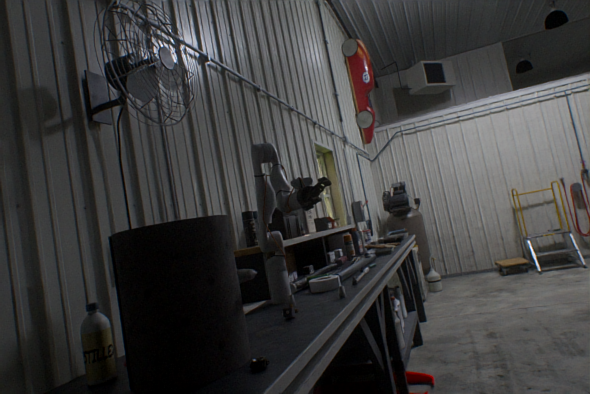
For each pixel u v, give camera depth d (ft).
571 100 23.208
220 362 3.486
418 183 25.667
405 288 13.494
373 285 7.170
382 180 26.359
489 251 24.266
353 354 10.607
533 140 23.750
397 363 9.543
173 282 3.433
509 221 24.030
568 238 23.089
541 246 23.492
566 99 23.080
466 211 24.768
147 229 3.466
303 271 9.952
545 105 23.600
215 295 3.569
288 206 5.720
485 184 24.468
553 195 23.034
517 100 24.060
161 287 3.421
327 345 4.524
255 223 8.127
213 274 3.597
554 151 23.407
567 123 23.230
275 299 6.571
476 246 24.546
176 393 3.289
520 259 22.825
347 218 17.459
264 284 7.178
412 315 13.326
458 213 24.904
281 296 6.540
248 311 6.304
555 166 23.369
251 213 7.801
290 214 9.072
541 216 23.529
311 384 3.820
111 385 3.855
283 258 6.644
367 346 7.355
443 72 33.703
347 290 6.566
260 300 7.193
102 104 5.430
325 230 11.381
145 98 4.949
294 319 5.179
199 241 3.568
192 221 3.562
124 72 5.169
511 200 23.985
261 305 6.713
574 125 23.122
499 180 24.251
